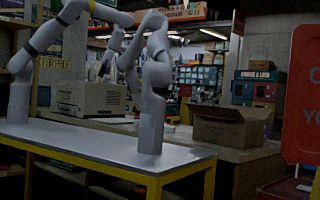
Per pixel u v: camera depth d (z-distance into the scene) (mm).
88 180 1941
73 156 1063
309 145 573
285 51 3962
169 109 5776
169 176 939
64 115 2159
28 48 1502
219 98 8111
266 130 3790
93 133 1466
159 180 890
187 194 1948
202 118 1529
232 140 1422
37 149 1168
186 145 1422
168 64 1123
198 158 1110
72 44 2901
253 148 1449
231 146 1425
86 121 1929
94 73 7905
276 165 1599
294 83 572
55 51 2777
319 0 3715
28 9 2564
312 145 572
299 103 574
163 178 911
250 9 4281
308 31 565
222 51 8173
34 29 2615
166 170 918
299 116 575
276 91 3730
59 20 1467
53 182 2857
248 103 3948
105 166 985
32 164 1859
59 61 2815
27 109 1587
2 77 2459
